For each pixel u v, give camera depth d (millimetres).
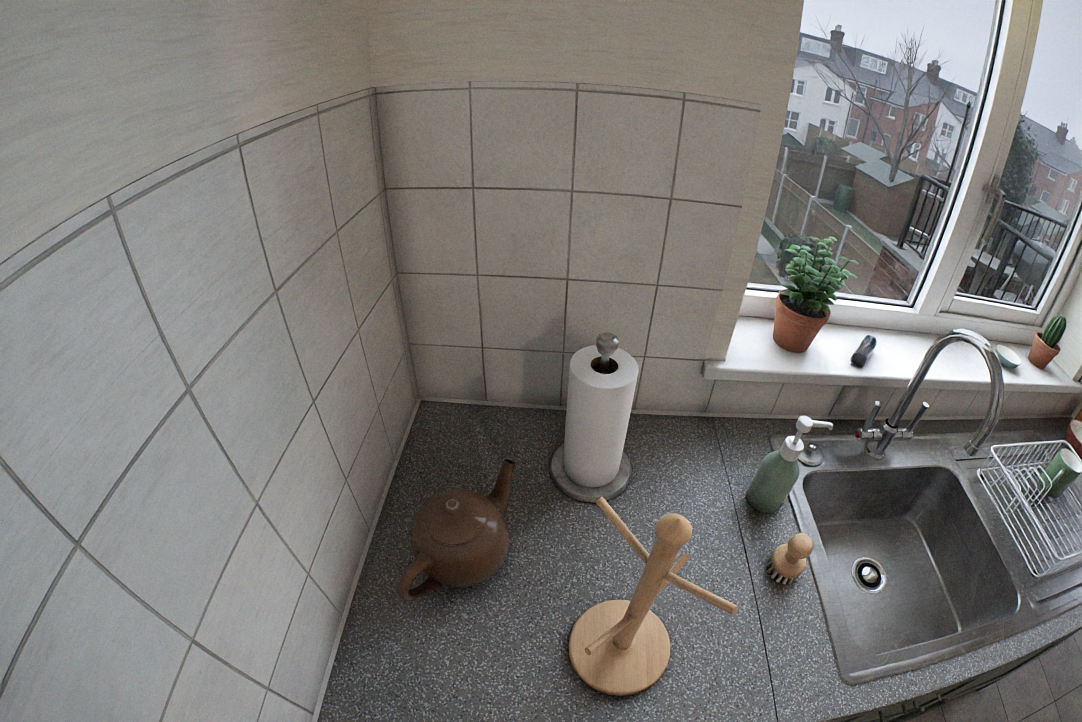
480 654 540
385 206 684
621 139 616
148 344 252
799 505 736
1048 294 859
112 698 170
